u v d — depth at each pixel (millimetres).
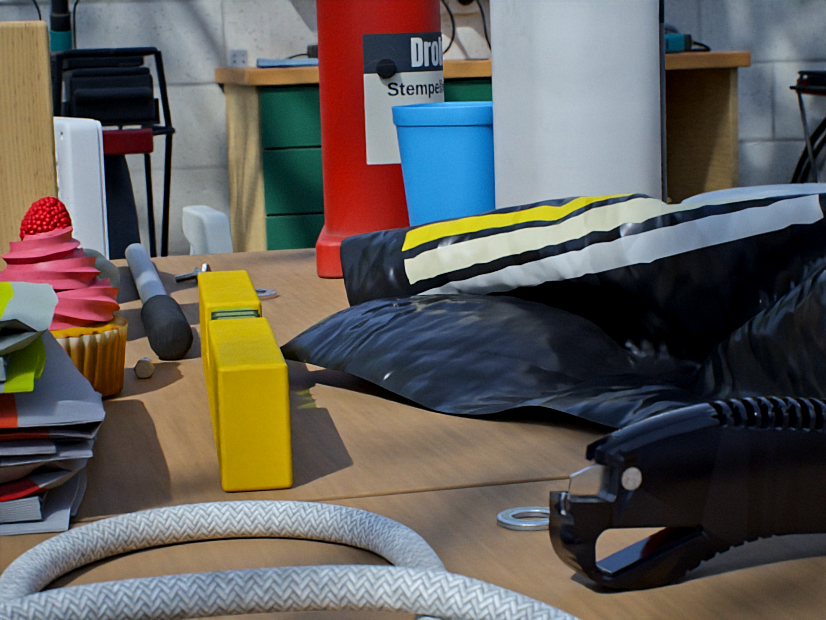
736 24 4861
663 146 956
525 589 481
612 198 751
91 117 2757
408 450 647
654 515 475
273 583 431
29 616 411
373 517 517
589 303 771
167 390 774
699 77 4521
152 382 794
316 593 429
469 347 740
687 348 751
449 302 771
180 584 429
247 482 593
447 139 1033
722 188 4430
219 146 4590
